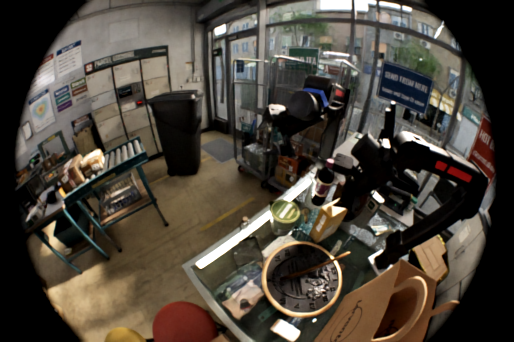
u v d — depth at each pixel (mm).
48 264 584
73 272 740
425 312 93
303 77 1571
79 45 894
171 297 928
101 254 970
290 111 321
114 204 1182
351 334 146
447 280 506
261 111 1477
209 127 3742
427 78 733
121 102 1747
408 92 966
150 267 1108
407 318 126
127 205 1198
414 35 600
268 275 402
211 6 1714
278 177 1848
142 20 1477
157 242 1339
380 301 155
